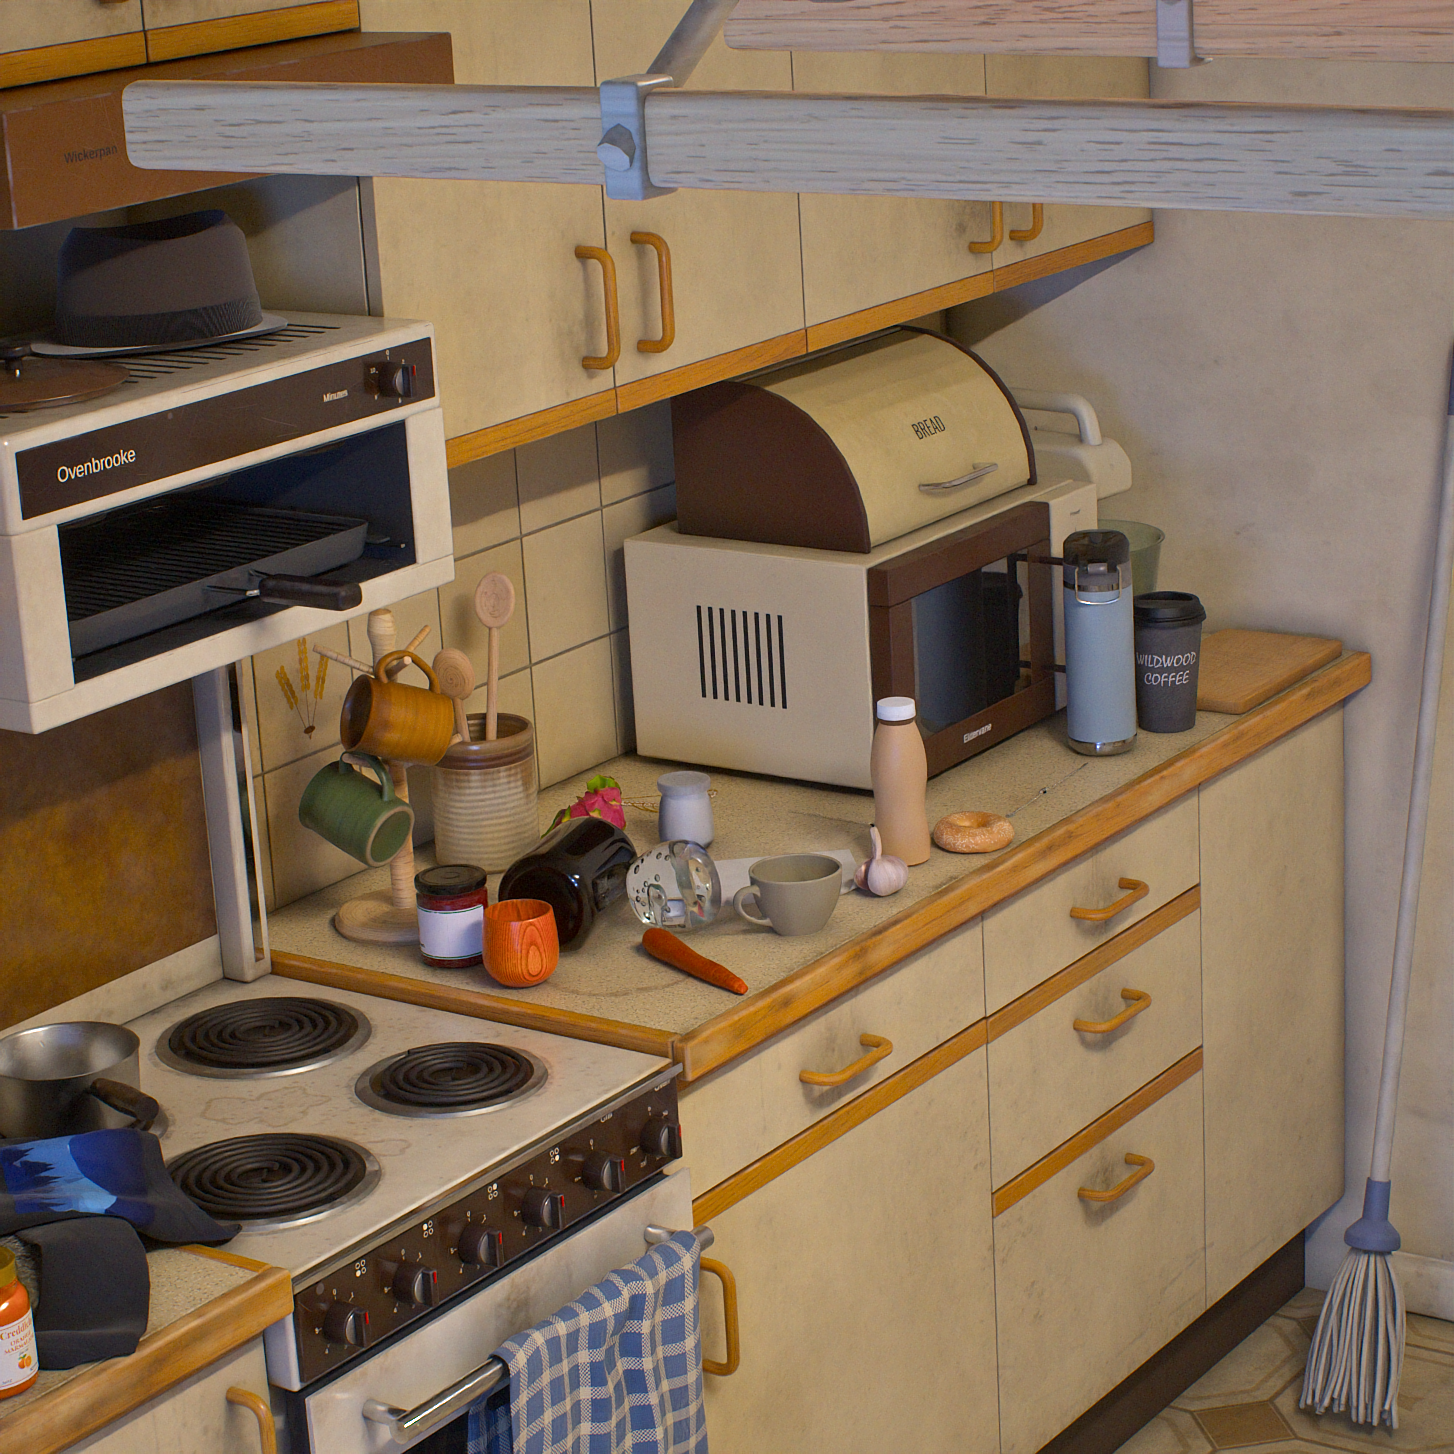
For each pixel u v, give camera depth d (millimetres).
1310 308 4400
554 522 4056
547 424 3508
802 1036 3548
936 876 3734
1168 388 4546
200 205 3383
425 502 3264
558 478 4052
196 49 3039
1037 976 3935
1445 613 4301
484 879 3532
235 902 3551
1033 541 4152
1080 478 4412
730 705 4074
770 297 3806
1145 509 4614
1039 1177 3992
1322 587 4495
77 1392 2685
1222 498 4544
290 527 3315
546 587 4057
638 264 3604
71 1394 2680
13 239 3325
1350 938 4607
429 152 1040
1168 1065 4229
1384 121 865
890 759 3731
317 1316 2923
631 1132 3266
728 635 4048
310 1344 2919
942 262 4085
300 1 3142
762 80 3745
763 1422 3575
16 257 3331
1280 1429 4404
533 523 4024
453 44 3323
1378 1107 4361
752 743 4070
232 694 3499
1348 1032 4646
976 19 1302
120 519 3339
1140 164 907
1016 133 925
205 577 3093
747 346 3782
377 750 3541
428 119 1037
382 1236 2975
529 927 3446
